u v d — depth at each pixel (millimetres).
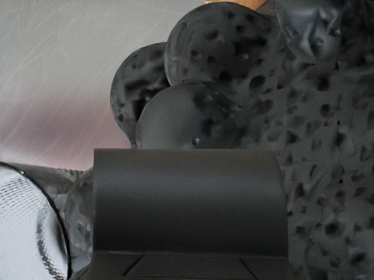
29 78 467
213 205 81
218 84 235
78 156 455
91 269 75
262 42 239
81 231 257
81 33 452
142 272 75
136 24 436
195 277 74
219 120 221
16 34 471
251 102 228
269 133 219
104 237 80
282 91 224
